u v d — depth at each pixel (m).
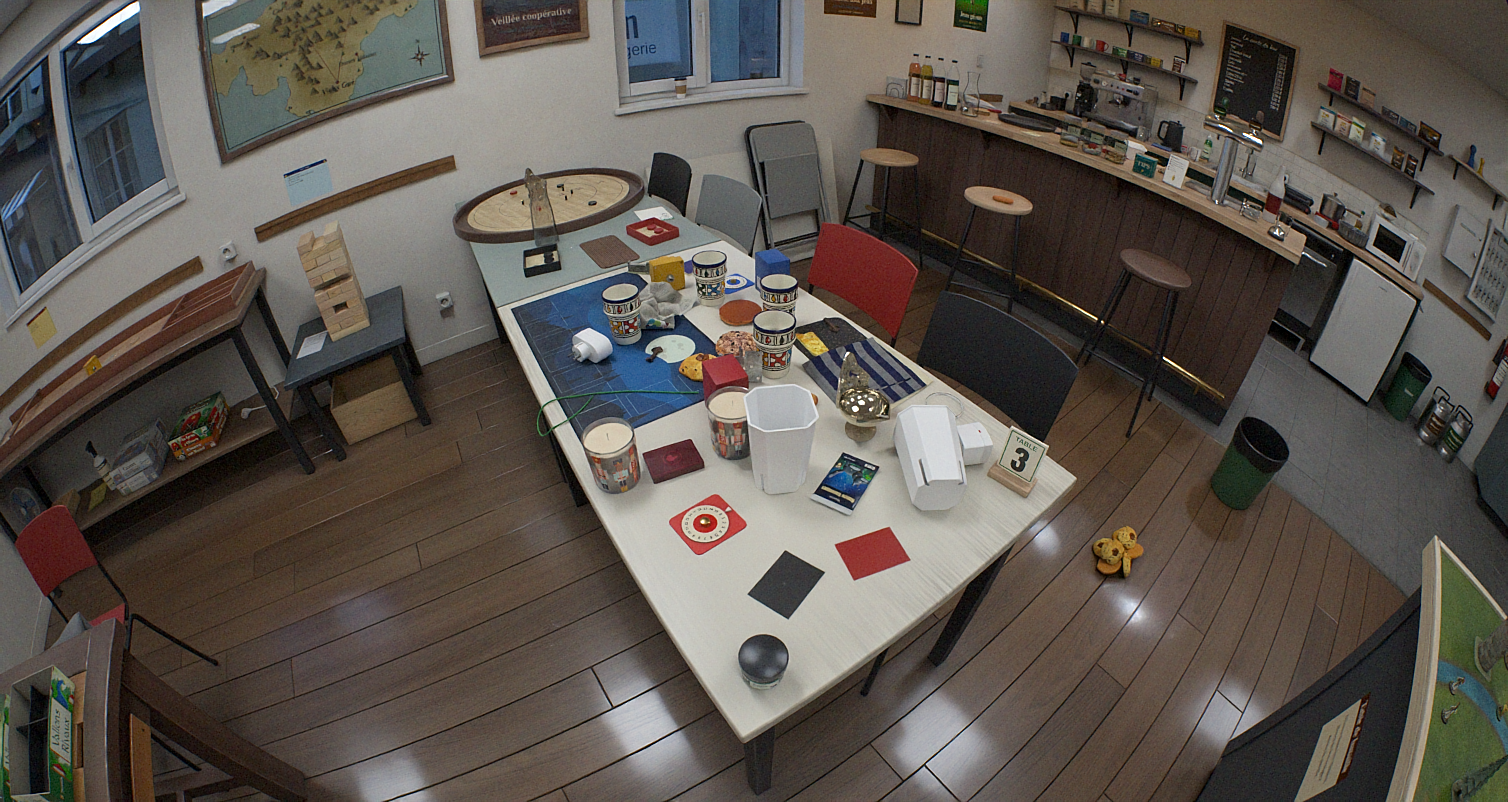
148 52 0.846
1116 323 2.392
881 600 0.689
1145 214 2.050
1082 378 2.324
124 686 0.389
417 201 1.999
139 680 0.443
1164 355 2.127
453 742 1.068
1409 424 1.944
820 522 0.798
